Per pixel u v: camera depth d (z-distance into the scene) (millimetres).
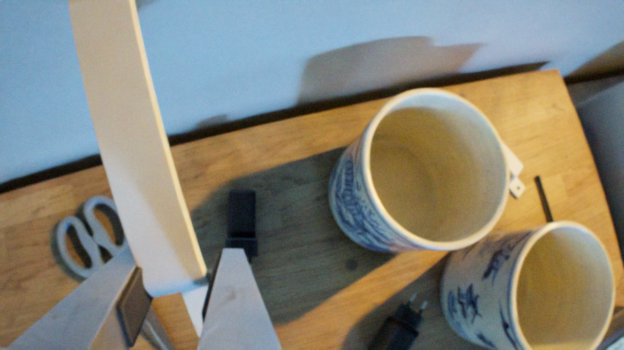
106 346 94
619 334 449
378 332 447
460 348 467
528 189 530
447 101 367
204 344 90
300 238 460
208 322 98
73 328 89
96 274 112
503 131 541
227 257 128
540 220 525
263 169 468
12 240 396
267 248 451
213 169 458
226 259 127
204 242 440
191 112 417
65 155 409
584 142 570
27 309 384
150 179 116
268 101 455
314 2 283
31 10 186
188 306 153
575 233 373
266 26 297
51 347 82
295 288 448
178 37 273
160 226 118
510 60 545
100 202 418
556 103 573
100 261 404
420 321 437
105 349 93
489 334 377
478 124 371
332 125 495
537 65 607
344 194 399
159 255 120
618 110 629
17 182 431
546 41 497
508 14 384
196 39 284
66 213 416
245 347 91
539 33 460
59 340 84
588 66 704
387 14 329
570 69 692
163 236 119
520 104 557
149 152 115
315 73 415
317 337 441
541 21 422
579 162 560
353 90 502
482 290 381
